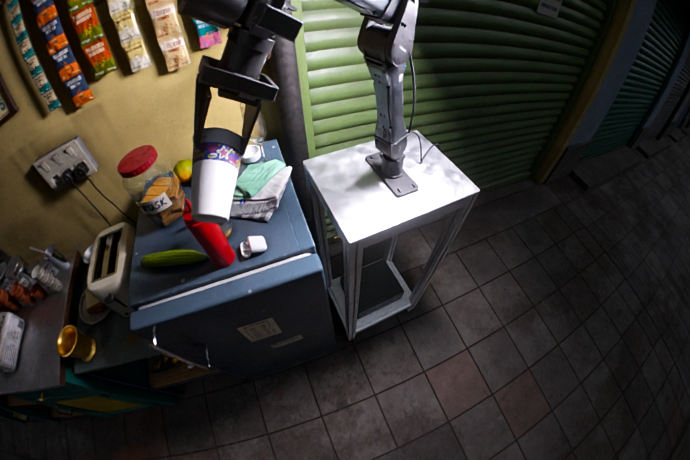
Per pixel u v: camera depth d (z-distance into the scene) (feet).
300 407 3.978
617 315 4.645
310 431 3.744
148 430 3.463
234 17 0.738
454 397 4.028
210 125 2.577
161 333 1.784
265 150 2.772
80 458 2.761
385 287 4.431
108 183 2.458
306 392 4.131
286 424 3.799
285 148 3.010
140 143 2.340
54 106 1.506
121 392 2.612
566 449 3.186
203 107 0.936
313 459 3.473
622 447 2.874
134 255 1.963
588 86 4.627
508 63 3.828
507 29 3.255
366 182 2.391
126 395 2.682
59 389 1.857
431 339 4.675
